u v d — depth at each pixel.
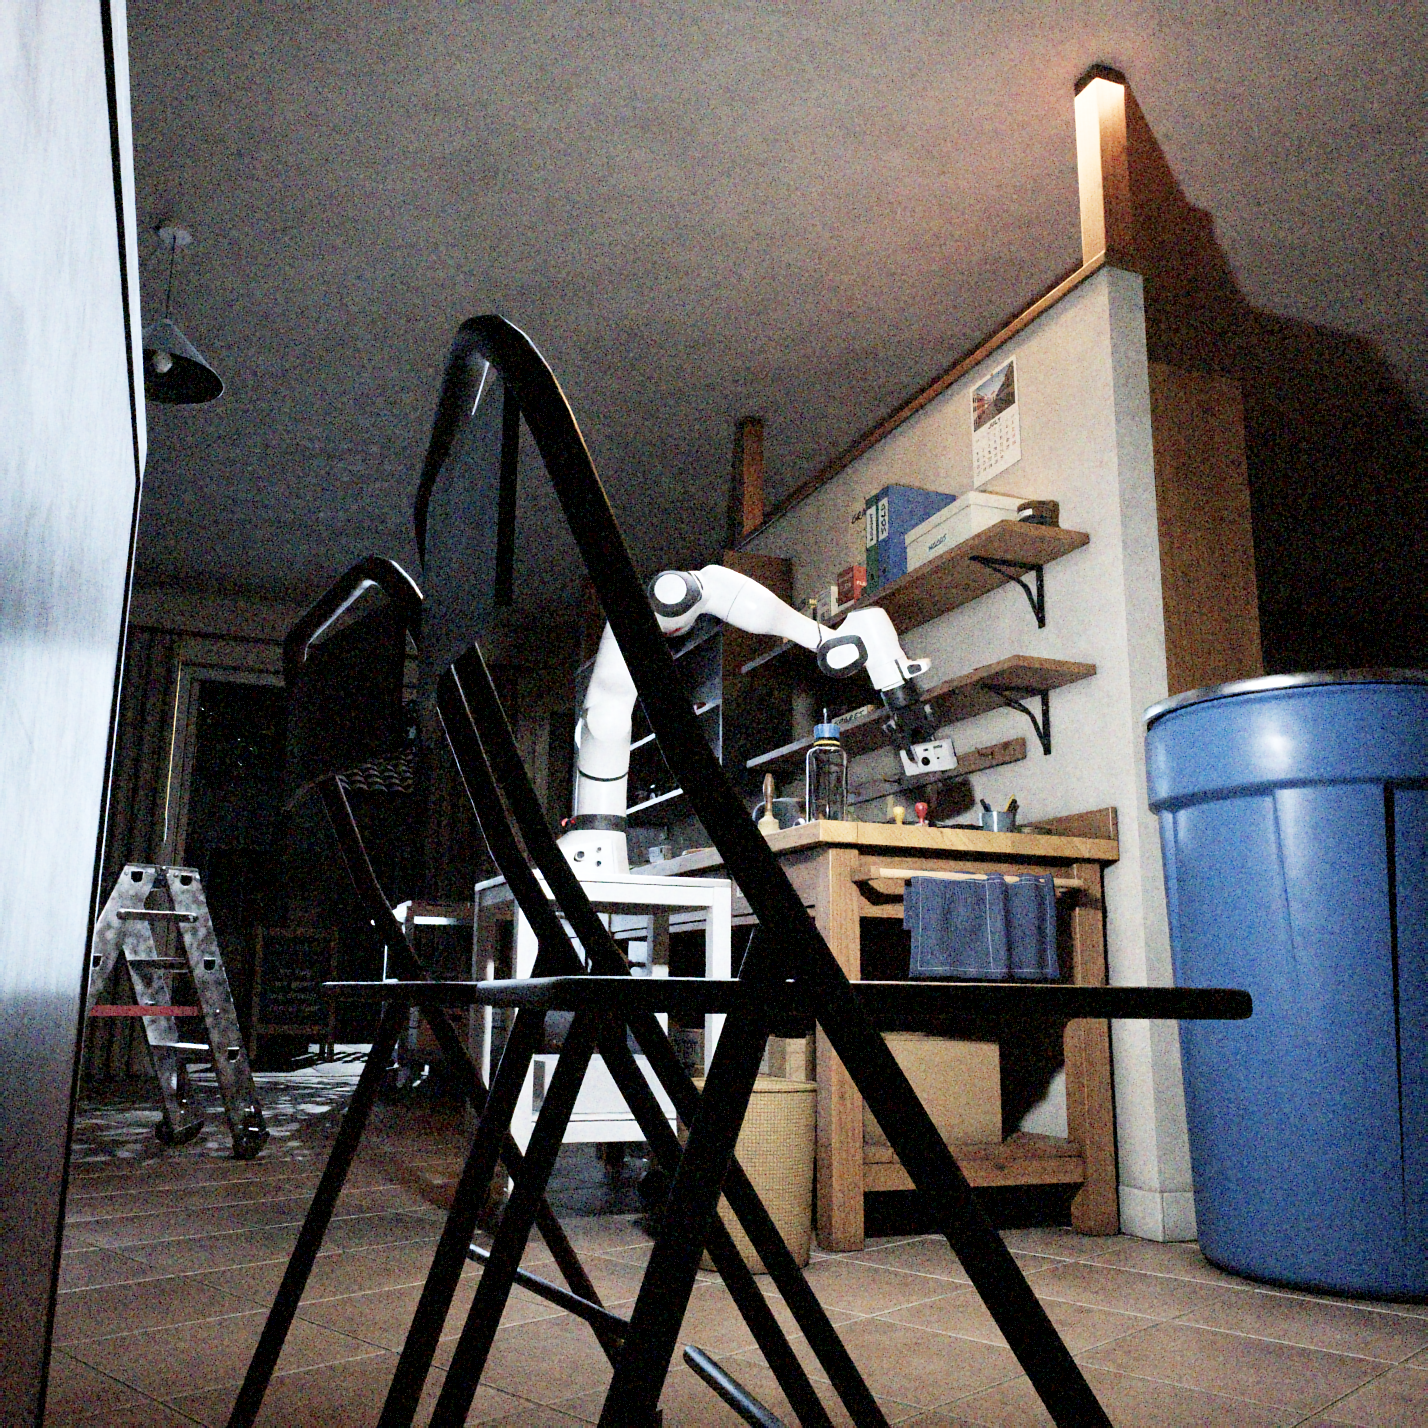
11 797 0.516
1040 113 3.188
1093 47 2.965
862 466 3.907
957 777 3.276
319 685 1.093
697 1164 0.564
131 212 0.767
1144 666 2.724
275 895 11.050
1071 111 3.179
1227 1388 1.538
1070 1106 2.617
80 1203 2.728
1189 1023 2.321
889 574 3.250
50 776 0.651
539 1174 0.873
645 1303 0.549
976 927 2.457
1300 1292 2.061
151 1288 1.962
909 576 3.133
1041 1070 2.863
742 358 4.427
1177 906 2.382
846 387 4.626
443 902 5.730
